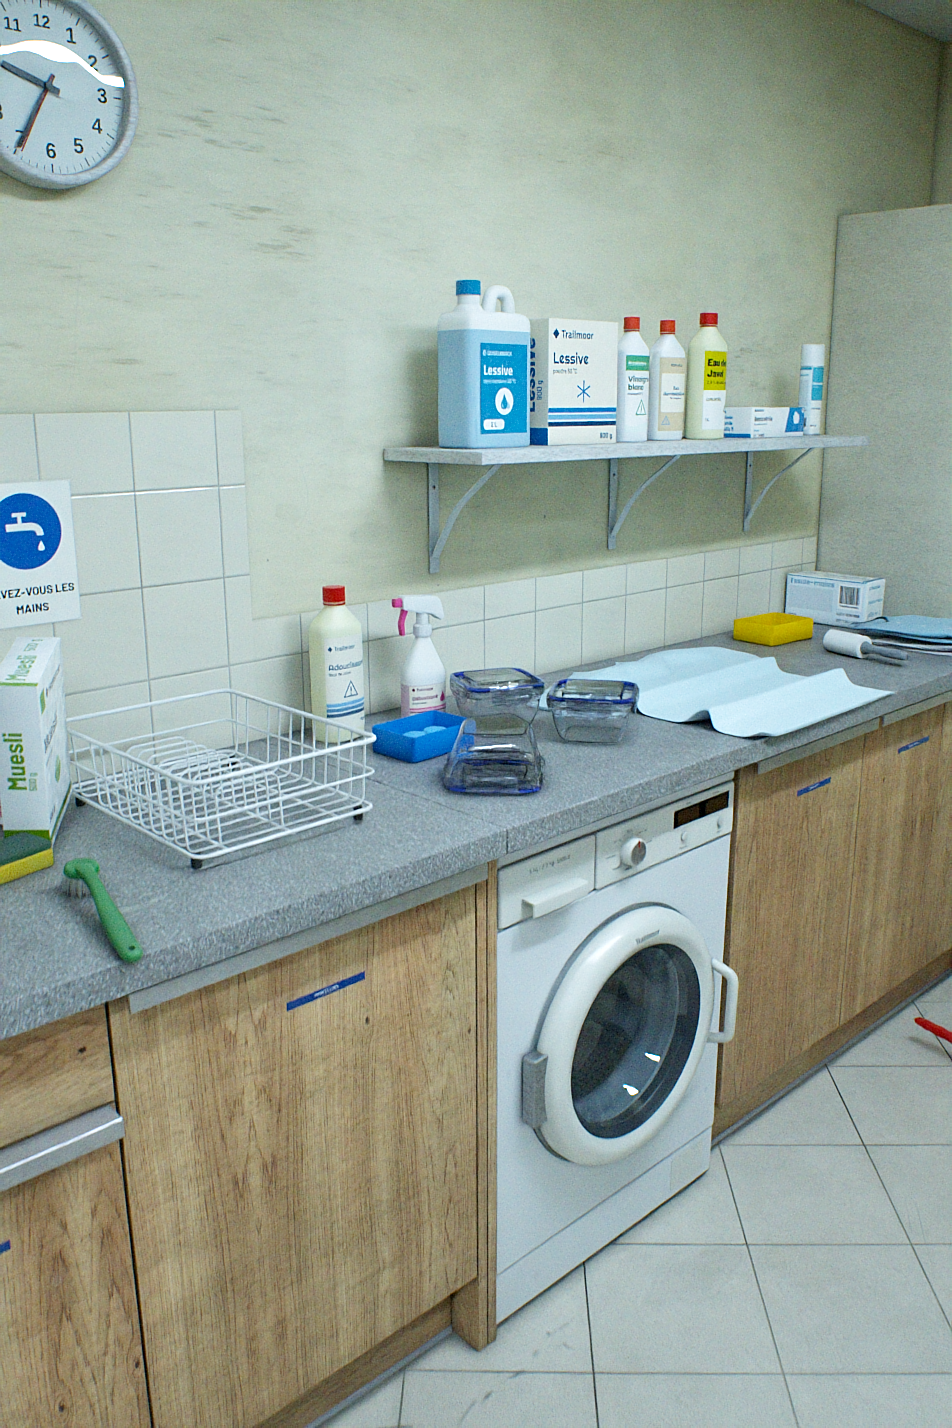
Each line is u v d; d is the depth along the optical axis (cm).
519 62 218.1
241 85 180.5
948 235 281.2
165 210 175.9
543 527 246.1
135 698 187.1
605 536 260.4
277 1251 152.3
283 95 185.8
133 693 186.7
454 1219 176.3
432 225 211.3
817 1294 198.7
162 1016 133.2
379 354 208.6
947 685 252.8
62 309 168.0
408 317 211.5
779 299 289.7
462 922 165.3
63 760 162.6
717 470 284.7
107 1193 132.4
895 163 315.8
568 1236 200.2
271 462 197.3
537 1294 197.1
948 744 268.5
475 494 230.9
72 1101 127.1
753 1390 179.1
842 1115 249.5
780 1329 191.2
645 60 241.3
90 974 121.3
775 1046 237.2
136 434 178.9
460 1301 188.2
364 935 152.7
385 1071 160.1
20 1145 123.1
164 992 128.8
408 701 214.0
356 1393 177.8
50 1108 125.3
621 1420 174.0
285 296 193.1
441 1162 171.8
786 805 222.0
